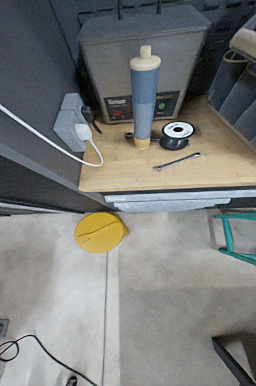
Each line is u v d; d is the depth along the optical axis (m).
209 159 0.339
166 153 0.360
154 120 0.429
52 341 0.857
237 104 0.304
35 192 0.386
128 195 0.448
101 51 0.245
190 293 0.913
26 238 1.187
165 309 0.885
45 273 1.044
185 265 0.993
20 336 0.881
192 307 0.879
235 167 0.321
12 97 0.166
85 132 0.277
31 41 0.207
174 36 0.227
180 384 0.733
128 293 0.941
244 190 0.423
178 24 0.217
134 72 0.185
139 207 0.735
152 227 1.143
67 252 1.104
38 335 0.876
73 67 0.359
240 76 0.281
